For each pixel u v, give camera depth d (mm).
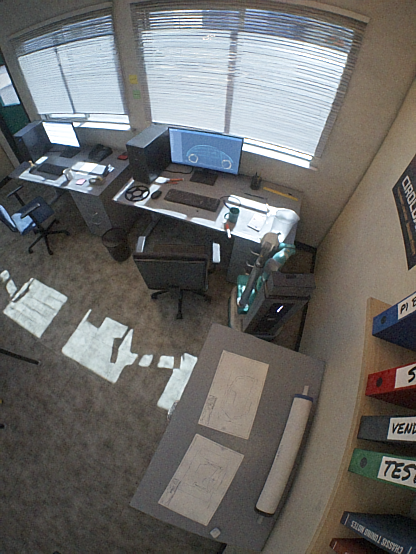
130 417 1661
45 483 1330
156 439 1576
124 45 1320
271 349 1294
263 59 1127
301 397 1063
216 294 2209
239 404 1143
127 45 1316
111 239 2380
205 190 1882
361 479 360
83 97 1814
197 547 1115
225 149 1640
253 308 1439
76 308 2150
